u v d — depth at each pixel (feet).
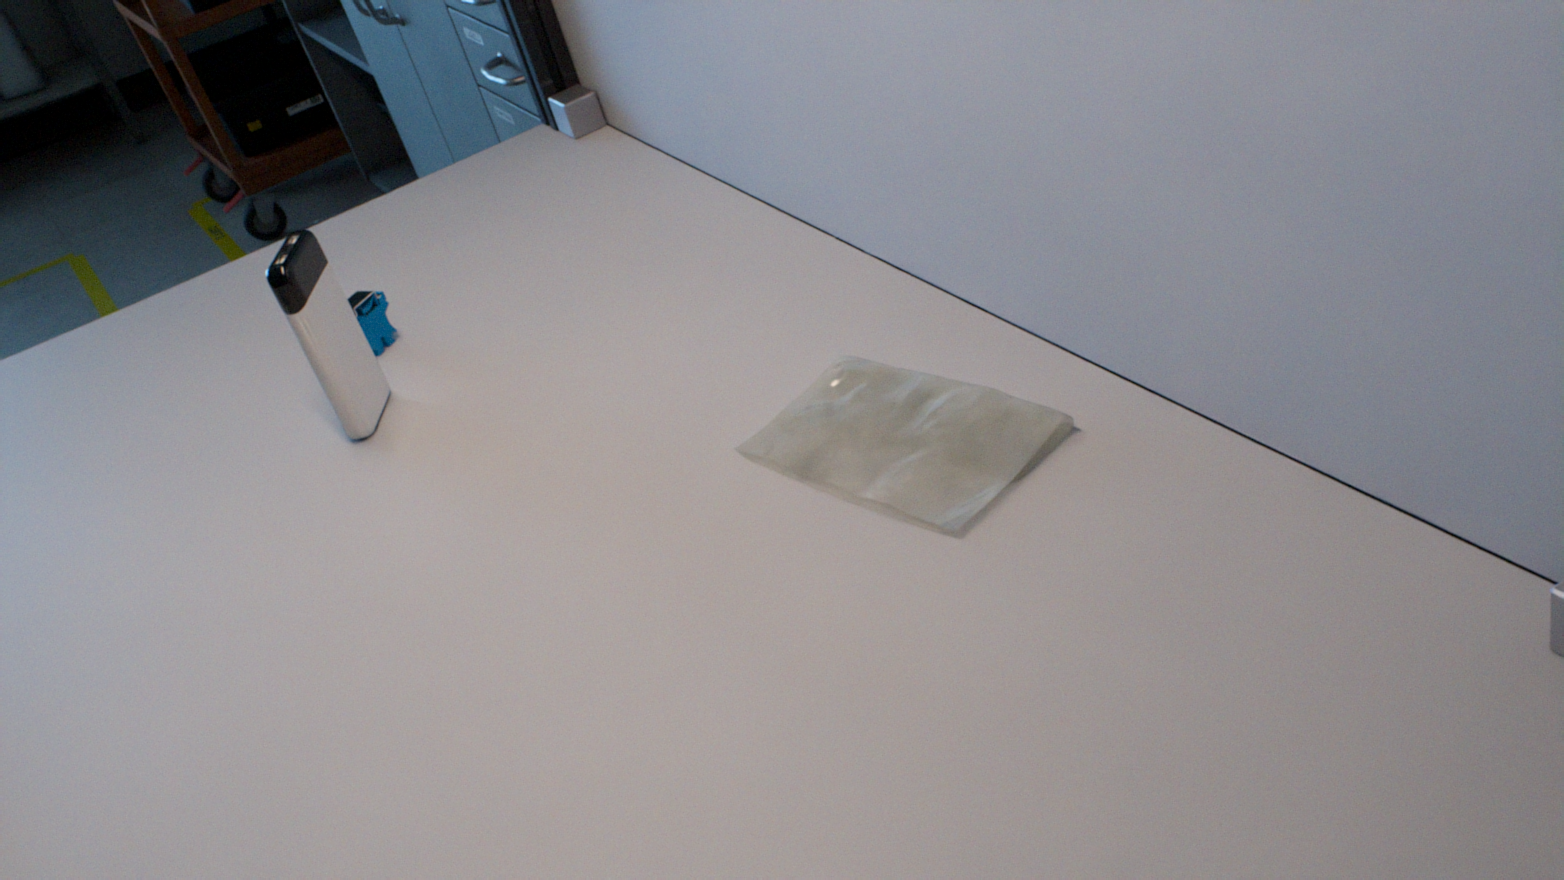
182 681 2.977
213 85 12.732
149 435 3.873
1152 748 2.237
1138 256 2.786
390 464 3.464
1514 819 2.007
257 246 12.320
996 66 2.878
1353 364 2.445
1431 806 2.050
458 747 2.617
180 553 3.369
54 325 11.942
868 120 3.404
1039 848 2.141
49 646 3.194
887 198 3.506
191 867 2.547
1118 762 2.231
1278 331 2.558
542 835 2.399
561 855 2.354
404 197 4.804
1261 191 2.427
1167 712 2.286
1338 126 2.227
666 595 2.816
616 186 4.467
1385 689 2.226
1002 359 3.189
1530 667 2.200
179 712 2.899
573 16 4.685
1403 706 2.194
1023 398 3.052
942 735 2.358
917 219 3.432
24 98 14.753
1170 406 2.909
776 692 2.529
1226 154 2.454
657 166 4.514
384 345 3.965
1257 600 2.431
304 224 12.475
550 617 2.850
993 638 2.506
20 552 3.543
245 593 3.175
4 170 15.527
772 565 2.810
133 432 3.908
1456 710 2.167
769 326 3.555
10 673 3.148
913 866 2.168
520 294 4.029
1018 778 2.251
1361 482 2.572
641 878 2.276
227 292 4.512
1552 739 2.093
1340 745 2.163
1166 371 2.890
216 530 3.412
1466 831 2.008
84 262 12.913
